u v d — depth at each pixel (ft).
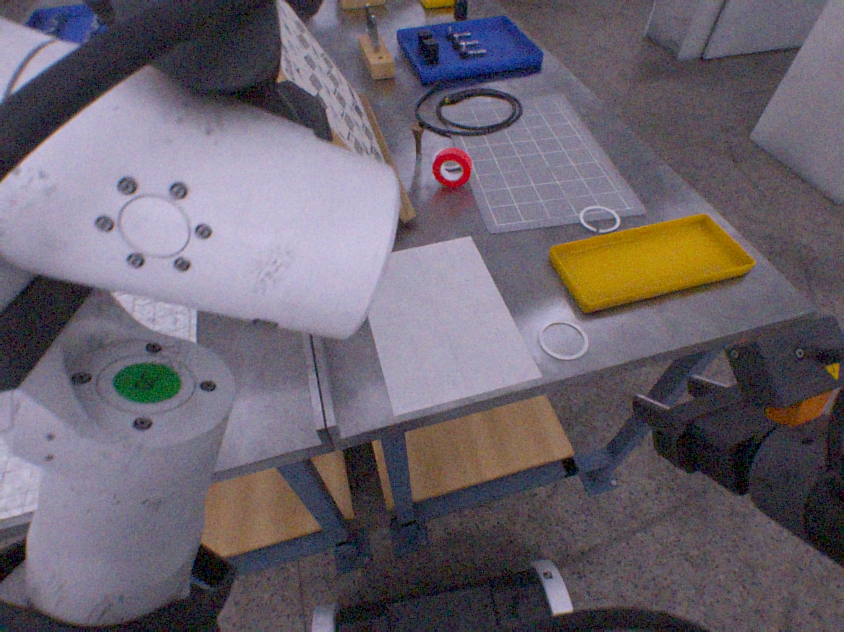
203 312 2.349
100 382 0.561
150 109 0.382
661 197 2.846
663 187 2.906
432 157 3.132
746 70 9.732
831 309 5.789
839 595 3.907
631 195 2.851
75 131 0.353
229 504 3.759
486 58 4.043
